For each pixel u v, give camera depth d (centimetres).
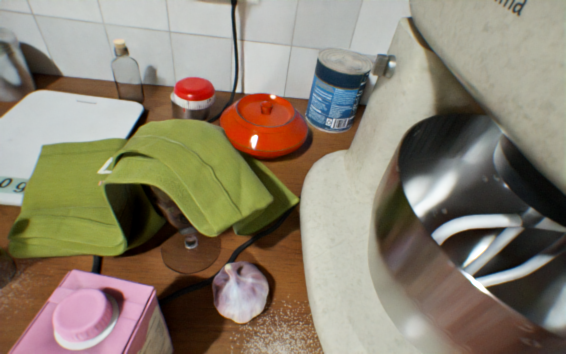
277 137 44.5
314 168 43.9
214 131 27.7
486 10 18.6
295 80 59.0
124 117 47.7
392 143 33.9
